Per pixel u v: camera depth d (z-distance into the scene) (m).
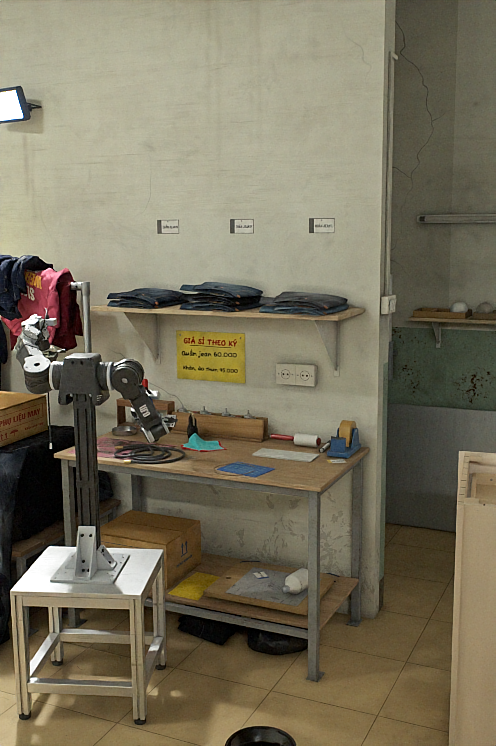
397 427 4.819
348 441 3.440
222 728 2.877
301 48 3.396
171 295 3.640
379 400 3.523
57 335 3.723
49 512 3.702
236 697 3.065
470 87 4.456
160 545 3.480
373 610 3.658
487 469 3.019
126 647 3.435
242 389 3.750
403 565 4.238
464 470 2.792
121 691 2.885
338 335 3.521
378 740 2.803
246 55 3.496
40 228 4.061
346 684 3.146
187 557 3.646
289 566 3.793
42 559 3.123
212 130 3.612
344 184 3.412
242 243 3.638
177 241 3.766
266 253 3.599
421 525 4.755
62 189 3.973
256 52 3.476
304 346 3.595
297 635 3.173
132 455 3.378
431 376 4.787
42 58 3.905
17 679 2.910
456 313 4.473
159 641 3.195
